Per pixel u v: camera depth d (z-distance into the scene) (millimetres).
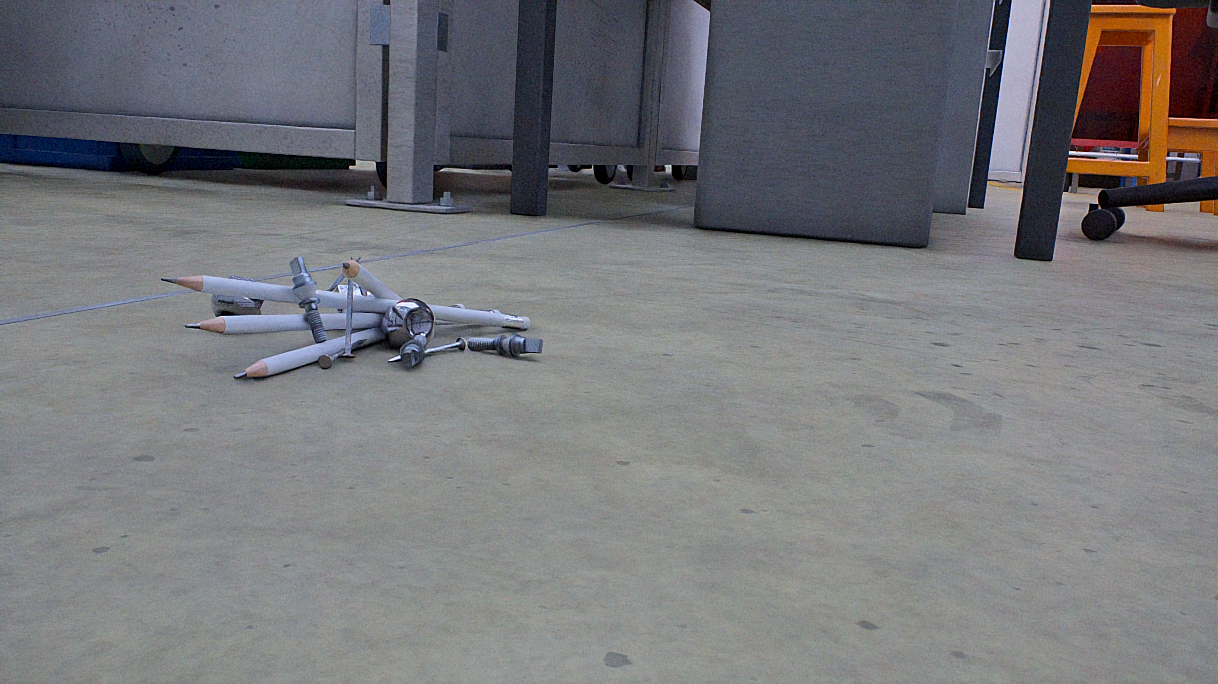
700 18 2752
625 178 3180
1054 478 330
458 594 219
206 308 532
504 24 1535
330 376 404
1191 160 5226
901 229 1210
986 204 2912
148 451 299
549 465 310
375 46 1278
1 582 211
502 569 233
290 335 478
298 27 1328
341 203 1342
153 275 632
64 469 280
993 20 2488
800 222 1246
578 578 231
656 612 216
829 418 388
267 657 188
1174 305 813
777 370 469
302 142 1336
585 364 456
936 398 433
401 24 1251
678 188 2629
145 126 1411
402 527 254
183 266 678
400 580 224
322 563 230
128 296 553
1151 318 727
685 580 233
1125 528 287
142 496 264
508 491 285
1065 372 508
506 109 1580
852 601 228
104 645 189
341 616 206
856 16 1185
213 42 1373
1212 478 341
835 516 282
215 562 227
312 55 1329
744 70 1236
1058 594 239
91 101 1454
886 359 512
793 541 261
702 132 1272
